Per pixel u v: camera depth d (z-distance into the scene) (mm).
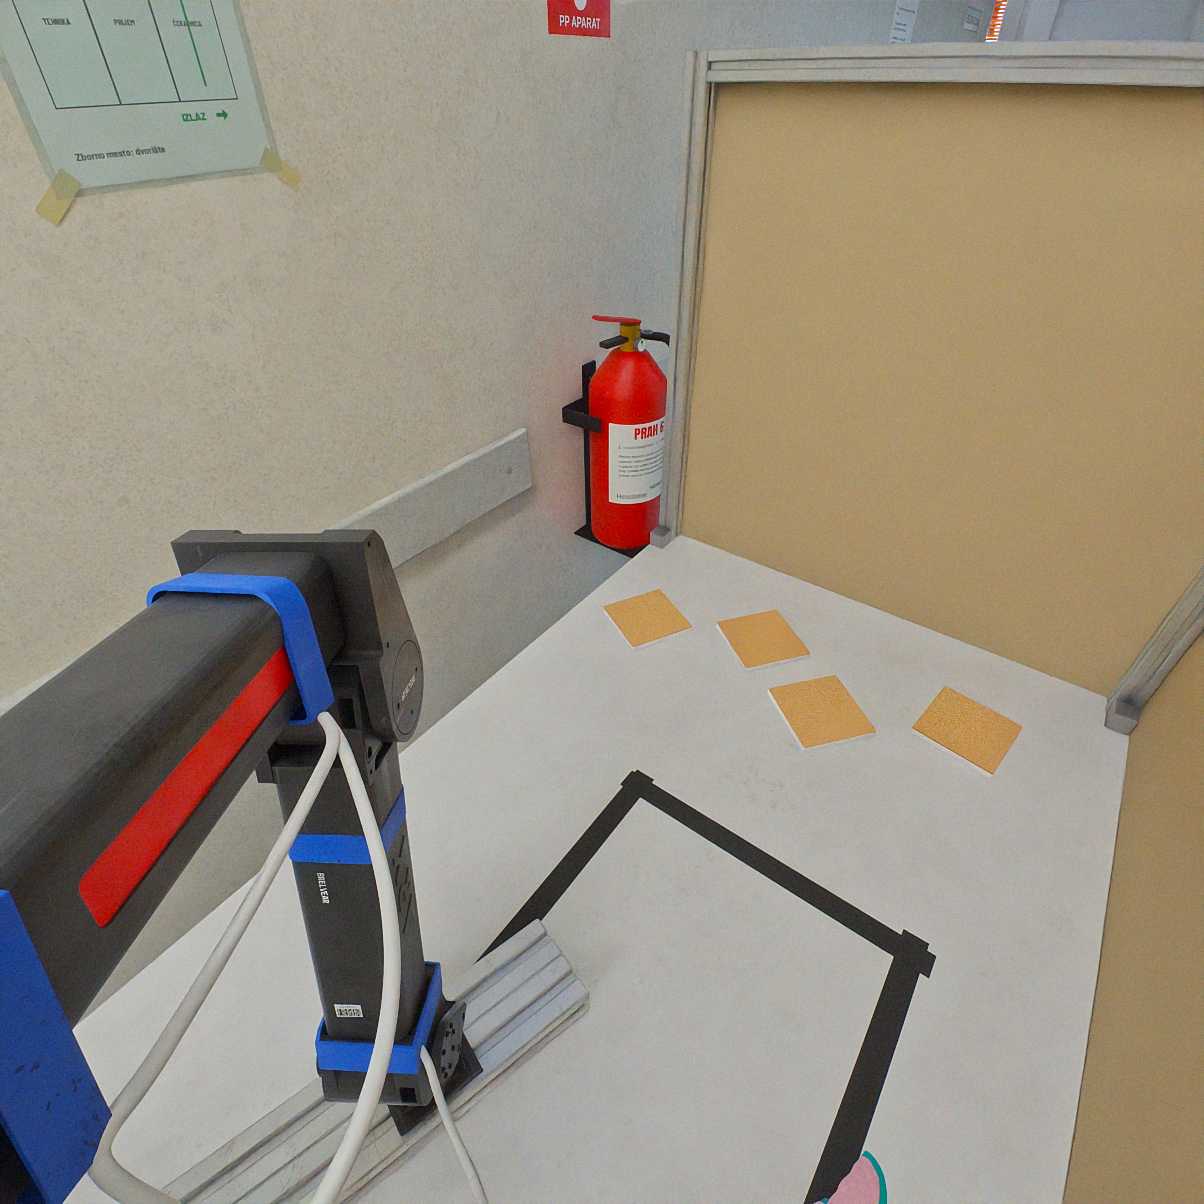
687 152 765
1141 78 510
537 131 933
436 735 795
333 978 357
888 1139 480
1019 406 716
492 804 718
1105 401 665
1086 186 587
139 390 655
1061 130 577
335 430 859
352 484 914
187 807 179
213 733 191
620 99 1041
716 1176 465
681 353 914
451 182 853
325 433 849
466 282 938
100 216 574
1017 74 555
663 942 599
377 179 771
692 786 732
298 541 266
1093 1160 437
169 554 744
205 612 220
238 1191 431
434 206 847
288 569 251
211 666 193
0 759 152
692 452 1029
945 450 791
